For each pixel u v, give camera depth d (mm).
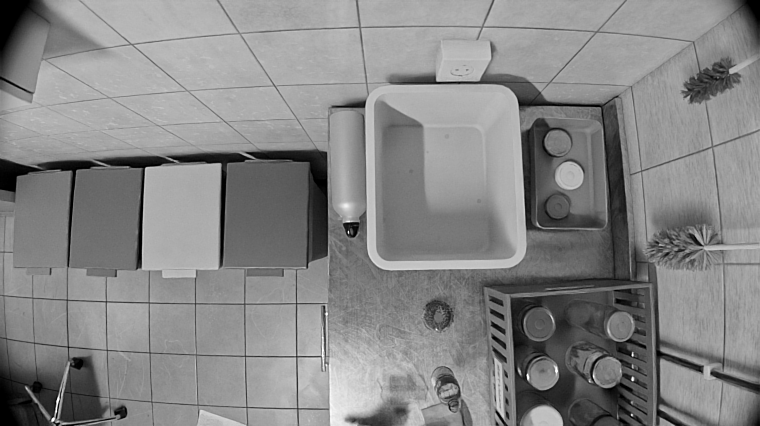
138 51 604
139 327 1715
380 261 667
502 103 718
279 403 1685
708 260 543
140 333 1713
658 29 555
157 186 1171
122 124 949
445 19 560
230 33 577
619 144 813
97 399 1683
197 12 515
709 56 546
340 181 784
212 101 842
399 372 824
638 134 764
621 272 816
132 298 1728
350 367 825
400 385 821
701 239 537
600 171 826
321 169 1563
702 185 589
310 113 940
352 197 779
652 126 716
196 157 1323
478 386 821
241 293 1729
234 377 1695
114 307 1724
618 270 828
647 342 677
